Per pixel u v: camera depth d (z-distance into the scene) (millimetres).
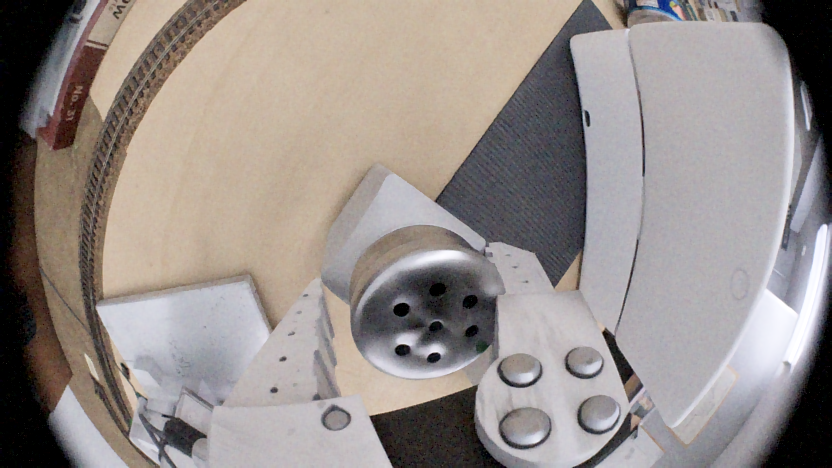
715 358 61
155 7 53
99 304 91
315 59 117
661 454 997
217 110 109
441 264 63
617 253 168
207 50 92
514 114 154
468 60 139
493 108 153
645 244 136
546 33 143
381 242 75
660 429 1216
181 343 128
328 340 74
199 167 116
